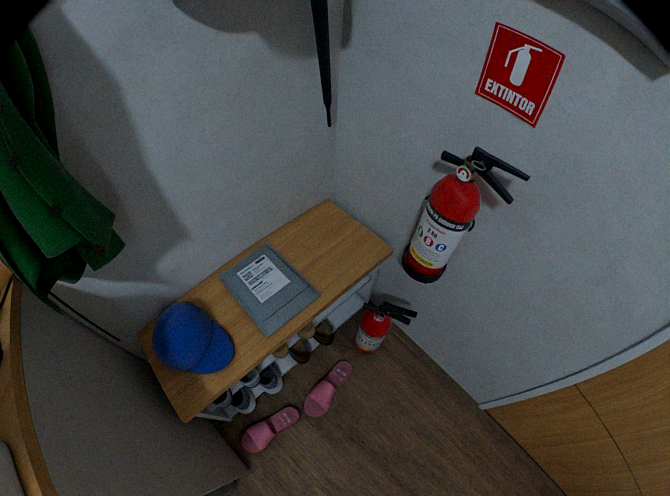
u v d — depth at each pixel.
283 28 0.326
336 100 0.591
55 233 0.196
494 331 0.716
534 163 0.348
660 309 0.223
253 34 0.305
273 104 0.486
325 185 0.857
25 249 0.161
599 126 0.191
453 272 0.719
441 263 0.615
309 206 0.883
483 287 0.658
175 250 0.593
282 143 0.599
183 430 0.657
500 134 0.365
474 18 0.209
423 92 0.417
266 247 0.788
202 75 0.320
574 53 0.130
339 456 0.927
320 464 0.909
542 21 0.124
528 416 0.778
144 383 0.630
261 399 1.017
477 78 0.311
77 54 0.102
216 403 0.720
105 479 0.233
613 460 0.433
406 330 1.154
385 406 1.026
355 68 0.475
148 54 0.210
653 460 0.245
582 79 0.157
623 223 0.249
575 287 0.414
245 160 0.561
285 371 1.020
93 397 0.350
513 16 0.155
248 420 0.973
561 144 0.278
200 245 0.650
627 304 0.304
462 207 0.451
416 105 0.454
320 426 0.981
